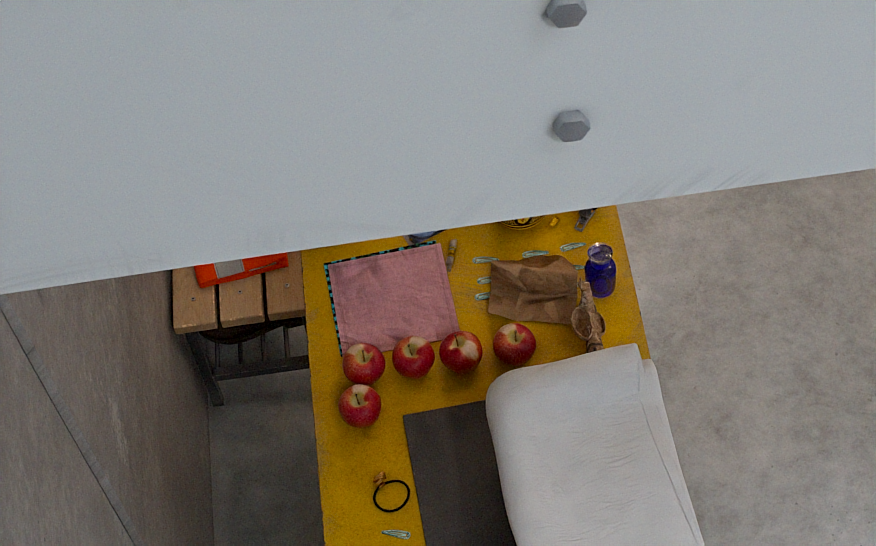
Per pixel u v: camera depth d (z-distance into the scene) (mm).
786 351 3817
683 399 3767
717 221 4061
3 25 841
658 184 1023
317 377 2851
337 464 2744
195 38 869
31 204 967
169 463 3267
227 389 3896
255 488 3728
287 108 925
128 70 883
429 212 1020
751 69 942
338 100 924
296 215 1007
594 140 980
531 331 2868
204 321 3482
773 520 3560
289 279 3528
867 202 4055
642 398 2499
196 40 870
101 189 963
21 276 1024
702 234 4042
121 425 2868
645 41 912
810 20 912
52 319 2481
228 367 3772
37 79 879
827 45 931
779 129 991
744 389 3767
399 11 871
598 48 913
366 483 2718
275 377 3904
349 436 2775
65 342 2544
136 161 946
